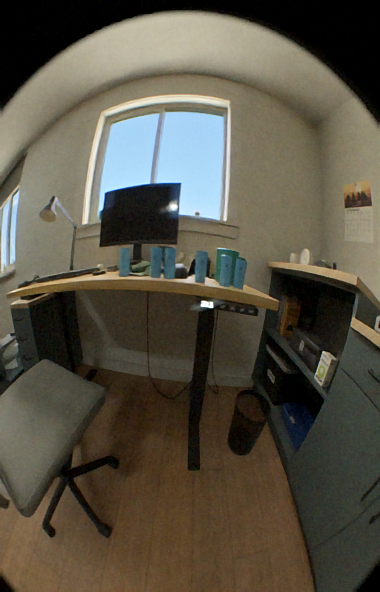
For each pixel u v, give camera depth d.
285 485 0.559
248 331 1.142
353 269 0.529
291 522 0.381
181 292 0.369
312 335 0.679
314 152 0.499
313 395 0.969
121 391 1.108
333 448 0.306
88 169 0.705
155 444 0.795
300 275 0.629
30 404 0.294
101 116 0.499
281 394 0.888
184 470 0.684
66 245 0.937
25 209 0.717
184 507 0.525
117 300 1.104
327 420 0.374
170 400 1.107
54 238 0.902
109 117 0.563
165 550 0.356
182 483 0.624
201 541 0.396
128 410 0.969
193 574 0.276
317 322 0.987
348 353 0.310
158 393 1.153
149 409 1.009
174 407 1.055
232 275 0.469
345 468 0.218
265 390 1.069
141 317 1.144
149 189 0.683
